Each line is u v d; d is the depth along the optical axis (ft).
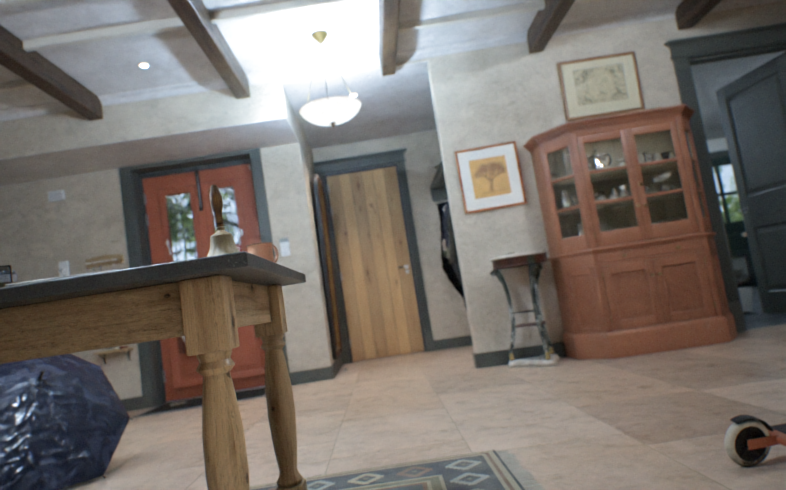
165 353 19.659
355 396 14.378
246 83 16.866
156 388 19.115
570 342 15.610
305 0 13.463
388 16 13.690
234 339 3.951
